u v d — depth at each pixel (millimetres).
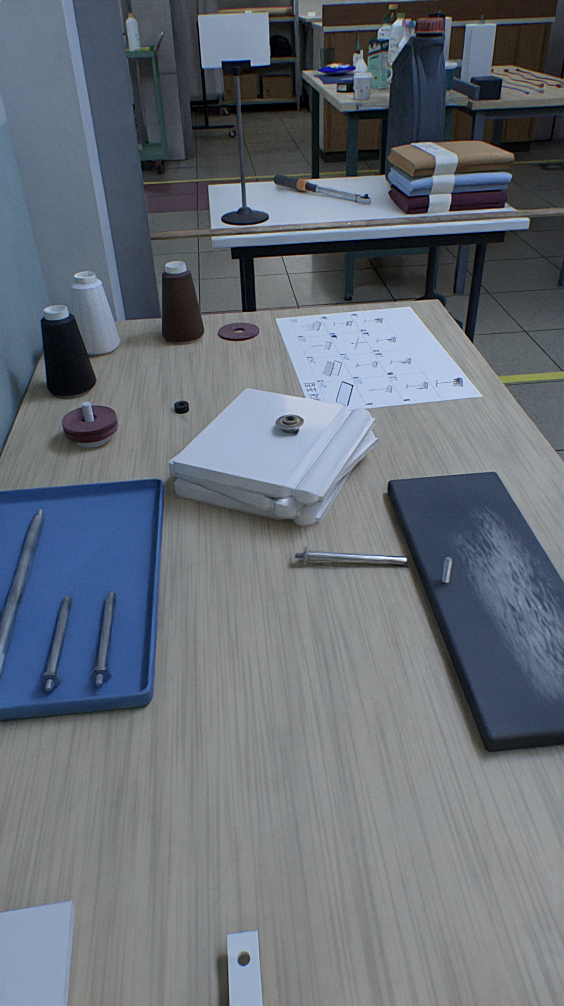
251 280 1669
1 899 405
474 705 485
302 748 478
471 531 631
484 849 419
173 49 5439
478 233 1606
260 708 505
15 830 438
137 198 1131
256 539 657
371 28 5106
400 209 1665
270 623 571
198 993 364
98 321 966
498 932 383
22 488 735
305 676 527
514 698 486
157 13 5298
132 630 565
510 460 749
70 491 711
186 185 5165
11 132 976
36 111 964
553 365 2654
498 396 862
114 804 449
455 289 3255
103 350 985
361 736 484
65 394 886
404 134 1731
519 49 5293
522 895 398
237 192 1846
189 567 628
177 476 714
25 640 560
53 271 1090
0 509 702
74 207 1040
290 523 675
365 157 5642
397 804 443
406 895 400
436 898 398
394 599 589
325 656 542
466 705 502
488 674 503
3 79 939
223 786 457
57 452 790
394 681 520
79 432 774
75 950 382
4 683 526
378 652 543
